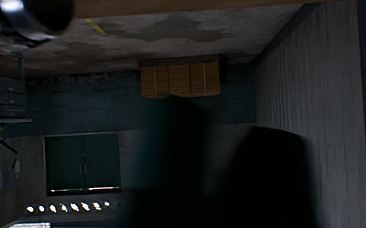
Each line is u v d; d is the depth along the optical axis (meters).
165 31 3.959
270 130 0.076
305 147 0.074
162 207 0.052
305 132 3.485
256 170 0.073
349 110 2.423
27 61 5.201
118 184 6.725
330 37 2.687
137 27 3.727
